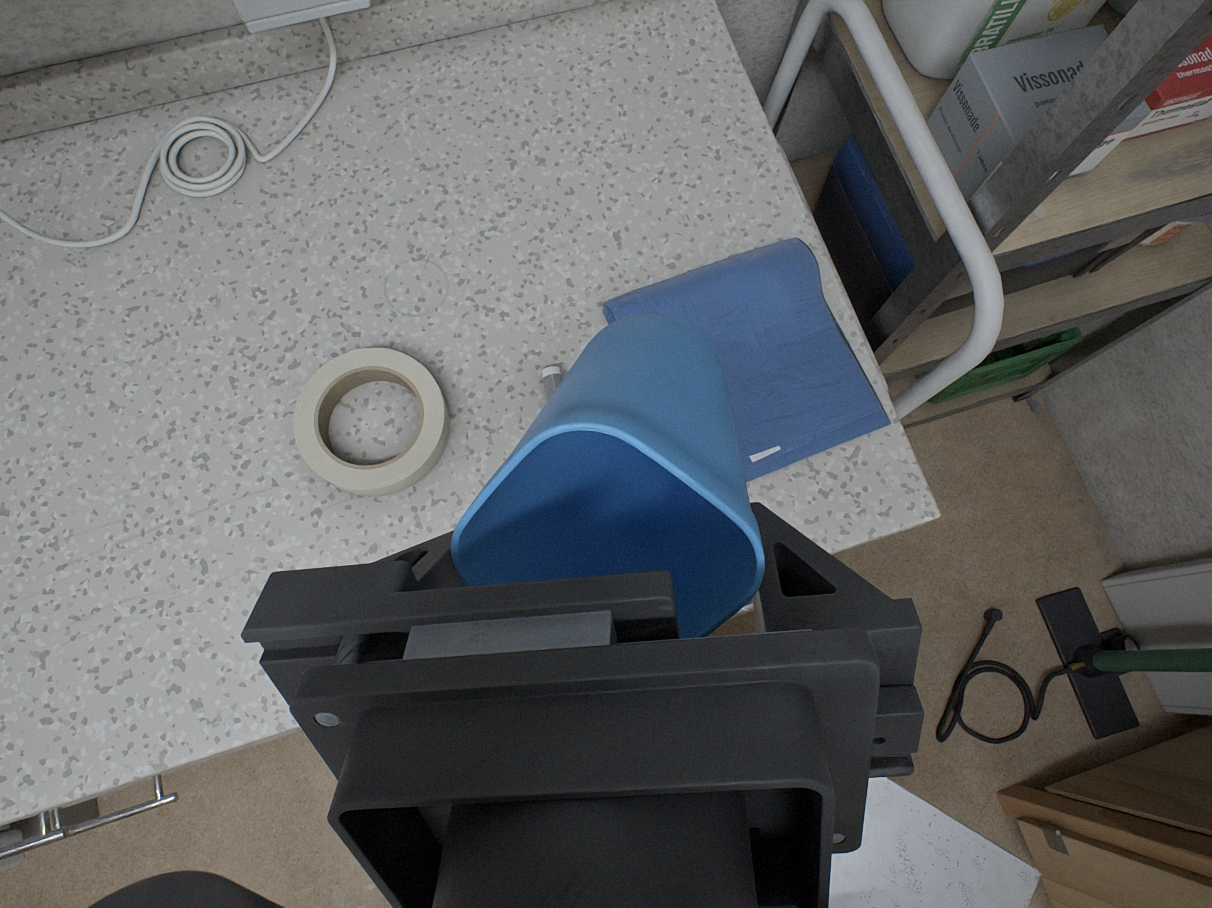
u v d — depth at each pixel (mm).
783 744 123
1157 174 737
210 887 68
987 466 1534
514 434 605
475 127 682
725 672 131
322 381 585
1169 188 734
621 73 703
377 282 638
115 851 1299
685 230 660
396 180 665
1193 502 1292
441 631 150
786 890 162
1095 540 1499
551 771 125
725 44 715
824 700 135
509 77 698
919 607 1453
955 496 1515
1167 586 1314
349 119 680
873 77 692
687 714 130
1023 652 1436
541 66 702
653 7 724
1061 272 1034
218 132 659
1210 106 730
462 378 617
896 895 639
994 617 1422
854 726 140
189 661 551
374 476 566
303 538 578
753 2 806
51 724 537
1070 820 1160
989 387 1458
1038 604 1453
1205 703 1307
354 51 687
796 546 185
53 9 589
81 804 1277
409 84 692
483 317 632
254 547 575
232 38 640
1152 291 1065
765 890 162
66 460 589
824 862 135
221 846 1306
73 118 663
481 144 677
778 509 595
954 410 1460
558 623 147
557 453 241
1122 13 785
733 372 620
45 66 630
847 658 129
